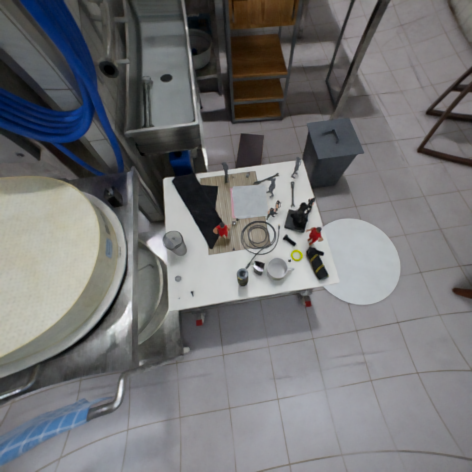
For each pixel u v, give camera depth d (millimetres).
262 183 1377
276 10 1552
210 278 1176
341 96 2091
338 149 1691
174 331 1478
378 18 1609
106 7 1093
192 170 1714
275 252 1224
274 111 2327
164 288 1399
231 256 1217
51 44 824
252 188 1358
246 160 1914
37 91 922
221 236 1242
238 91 2161
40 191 881
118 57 1369
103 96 1096
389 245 1879
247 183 1375
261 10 1543
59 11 673
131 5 1682
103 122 838
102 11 1080
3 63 1334
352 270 1807
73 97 949
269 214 1223
